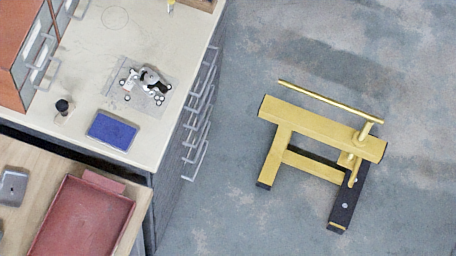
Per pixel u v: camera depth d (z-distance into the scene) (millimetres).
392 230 2745
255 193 2763
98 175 1827
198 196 2749
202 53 1913
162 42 1916
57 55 1891
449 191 2800
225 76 2898
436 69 2948
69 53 1895
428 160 2833
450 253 2729
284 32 2966
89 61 1891
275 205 2753
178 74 1891
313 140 2835
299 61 2931
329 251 2710
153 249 2525
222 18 2190
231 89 2883
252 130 2836
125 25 1925
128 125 1834
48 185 1846
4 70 1640
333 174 2761
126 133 1828
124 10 1938
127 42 1911
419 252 2725
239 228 2720
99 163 1921
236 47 2937
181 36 1923
